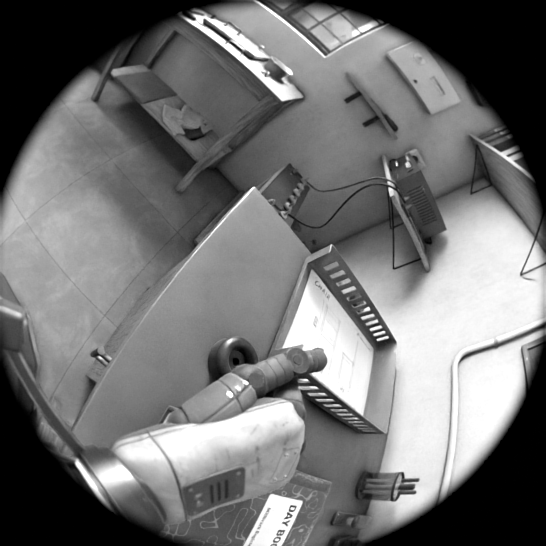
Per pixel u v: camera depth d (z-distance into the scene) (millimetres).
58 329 661
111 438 170
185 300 291
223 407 129
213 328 307
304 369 182
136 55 1001
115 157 1015
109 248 912
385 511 369
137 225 1041
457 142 905
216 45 639
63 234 758
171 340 261
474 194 942
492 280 624
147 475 81
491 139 666
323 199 1481
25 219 618
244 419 128
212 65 1036
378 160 1187
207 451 104
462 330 621
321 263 504
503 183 676
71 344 685
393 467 472
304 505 263
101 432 165
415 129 975
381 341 607
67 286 733
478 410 410
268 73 756
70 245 776
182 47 954
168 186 1230
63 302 705
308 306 454
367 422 390
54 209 735
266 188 1062
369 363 570
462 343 592
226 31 674
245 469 113
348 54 814
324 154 1278
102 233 901
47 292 660
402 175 845
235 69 737
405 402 610
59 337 655
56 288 694
